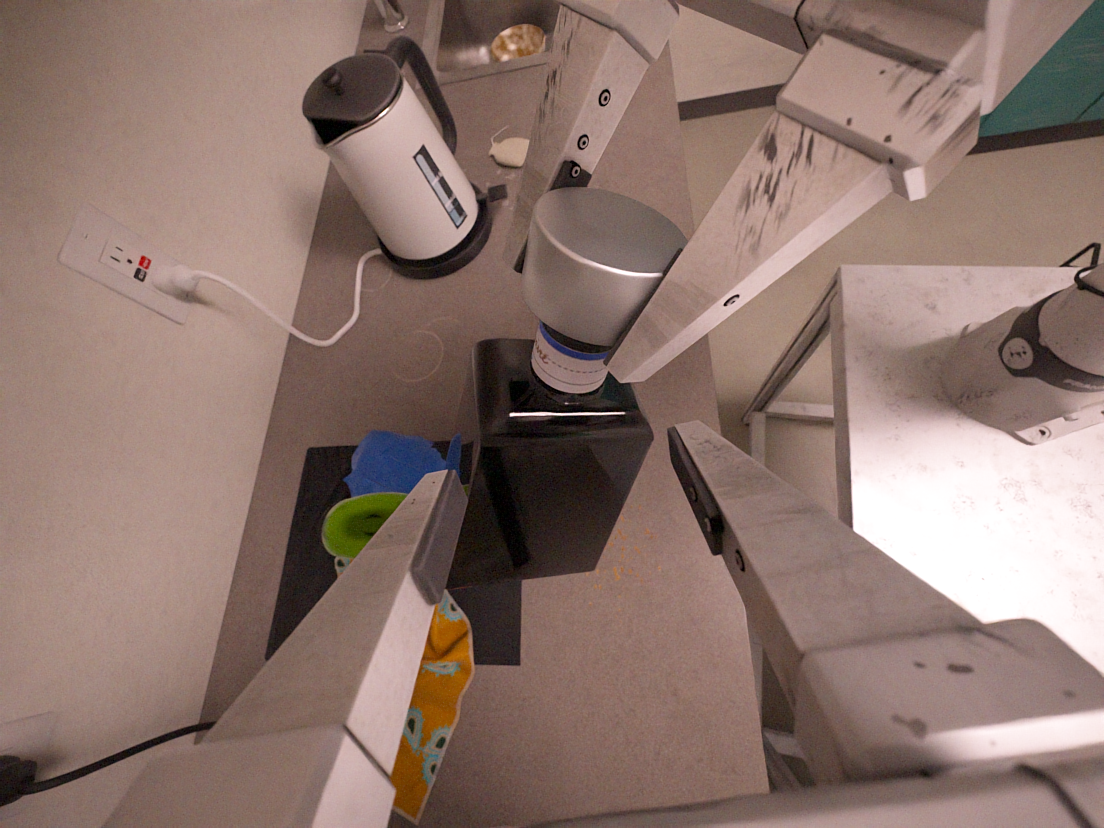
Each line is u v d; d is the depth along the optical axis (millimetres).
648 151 649
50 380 386
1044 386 497
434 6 870
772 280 89
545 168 113
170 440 482
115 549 425
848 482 595
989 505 550
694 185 1725
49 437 383
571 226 98
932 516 557
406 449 519
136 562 442
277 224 651
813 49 68
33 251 380
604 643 443
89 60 430
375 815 55
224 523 538
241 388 574
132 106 465
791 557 63
